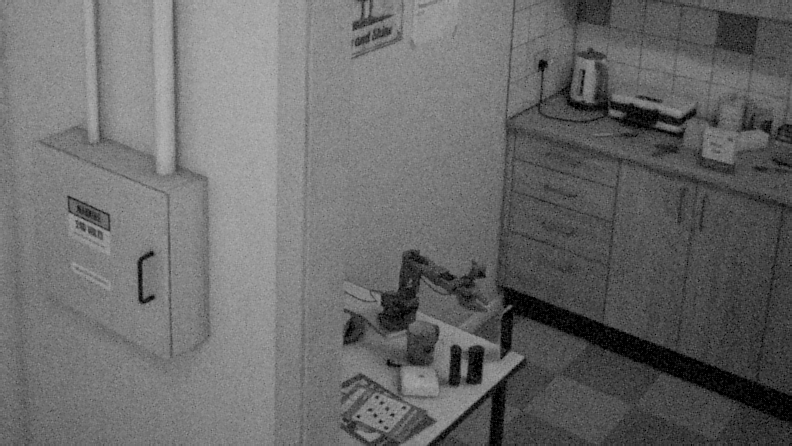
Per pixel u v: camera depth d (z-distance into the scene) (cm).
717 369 401.4
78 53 216.8
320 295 188.6
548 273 436.0
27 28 227.2
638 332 413.8
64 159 207.6
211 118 193.7
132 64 205.9
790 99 413.7
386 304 311.0
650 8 444.1
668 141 411.4
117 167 201.5
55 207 213.0
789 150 403.7
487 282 448.0
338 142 184.2
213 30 188.8
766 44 415.7
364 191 360.7
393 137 368.7
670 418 388.2
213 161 195.7
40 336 248.4
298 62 174.4
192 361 211.6
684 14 435.0
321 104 178.3
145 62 203.1
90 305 211.5
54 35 221.2
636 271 409.3
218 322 203.8
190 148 199.3
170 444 222.2
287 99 177.7
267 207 188.4
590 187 415.4
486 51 409.8
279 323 189.9
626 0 450.5
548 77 455.5
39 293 244.9
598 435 378.3
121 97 210.2
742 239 379.1
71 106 222.1
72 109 222.1
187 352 212.1
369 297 326.1
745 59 422.2
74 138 215.6
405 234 387.4
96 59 209.2
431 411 271.5
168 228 192.3
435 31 376.8
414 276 302.0
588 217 418.6
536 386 406.4
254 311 196.2
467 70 400.9
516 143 434.0
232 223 195.5
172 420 220.0
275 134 183.5
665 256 400.1
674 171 389.0
